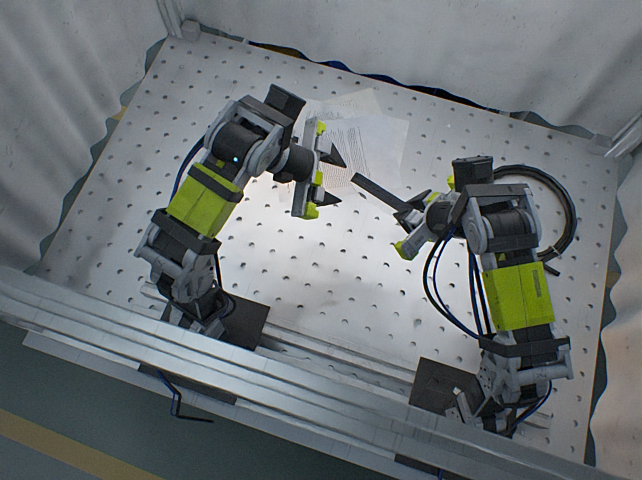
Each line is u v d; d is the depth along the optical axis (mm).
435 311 1092
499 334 642
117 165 1207
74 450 1641
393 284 1113
